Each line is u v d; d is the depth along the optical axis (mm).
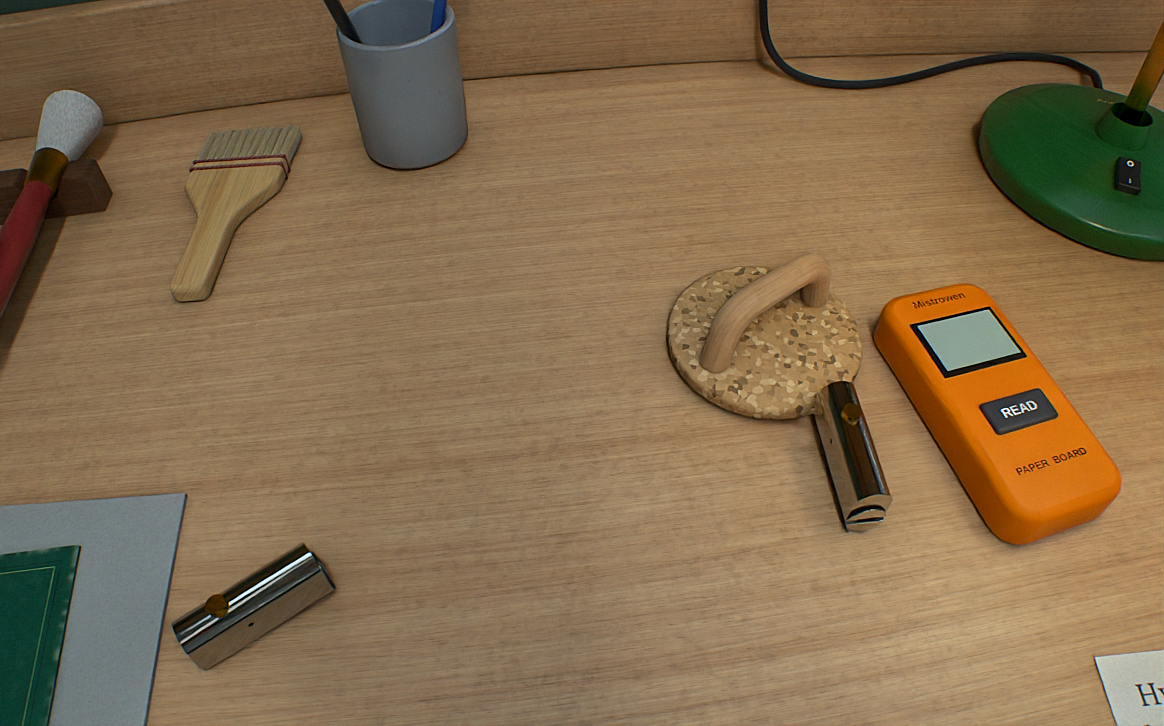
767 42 575
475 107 570
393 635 327
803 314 419
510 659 321
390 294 452
